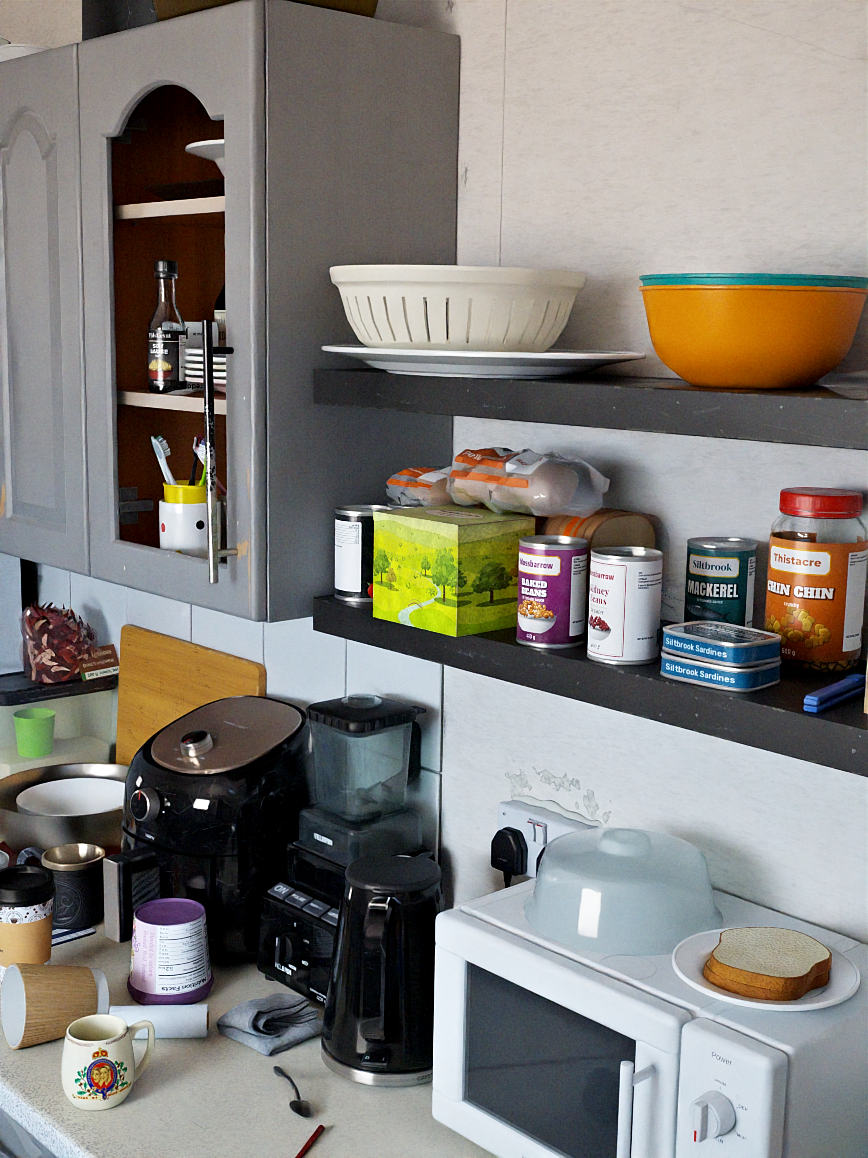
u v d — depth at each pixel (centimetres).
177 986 191.9
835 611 143.4
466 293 153.4
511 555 163.0
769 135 153.8
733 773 165.8
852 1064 138.2
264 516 175.2
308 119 171.4
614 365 172.5
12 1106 171.1
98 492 200.5
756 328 133.5
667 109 163.1
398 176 181.6
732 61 156.2
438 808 203.3
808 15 149.0
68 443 205.2
